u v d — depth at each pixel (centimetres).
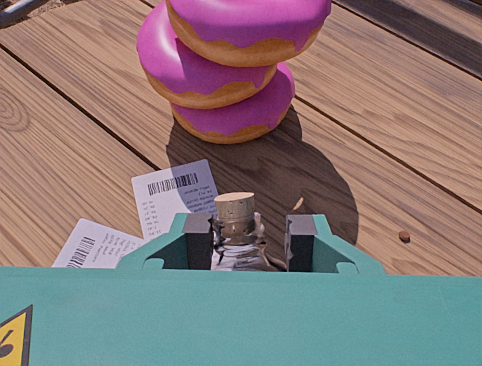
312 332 7.6
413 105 31.3
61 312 8.2
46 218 25.4
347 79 32.4
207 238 13.0
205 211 26.0
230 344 7.4
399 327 7.7
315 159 28.4
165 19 24.4
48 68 31.8
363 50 34.2
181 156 28.1
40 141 28.3
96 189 26.6
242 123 25.8
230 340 7.5
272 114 26.5
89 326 7.9
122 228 25.3
